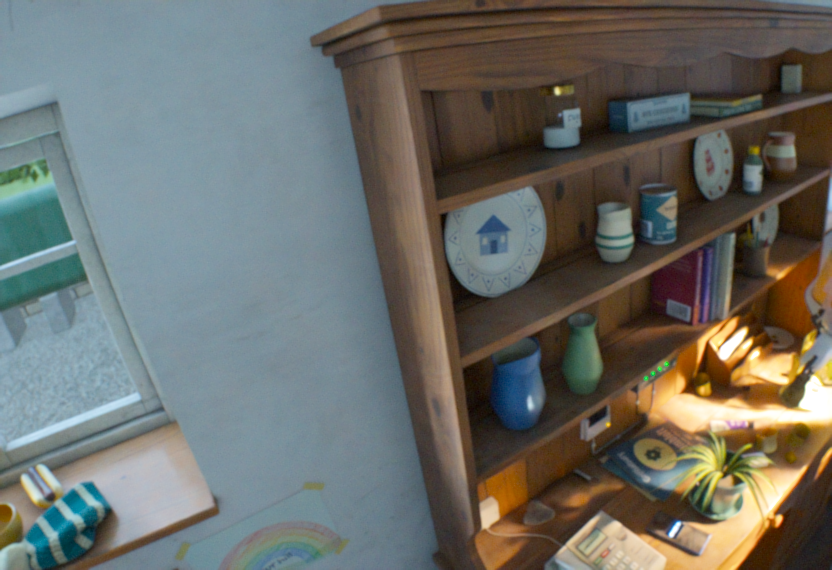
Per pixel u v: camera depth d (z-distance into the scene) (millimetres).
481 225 949
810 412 1337
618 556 1034
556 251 1085
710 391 1535
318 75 771
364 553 1114
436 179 820
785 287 1683
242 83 718
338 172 835
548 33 691
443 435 902
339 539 1060
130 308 727
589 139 959
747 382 1534
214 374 824
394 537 1146
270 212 798
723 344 1599
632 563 1017
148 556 847
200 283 773
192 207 735
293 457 947
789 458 1197
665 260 1007
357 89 732
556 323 1149
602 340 1235
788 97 1264
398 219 762
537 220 996
